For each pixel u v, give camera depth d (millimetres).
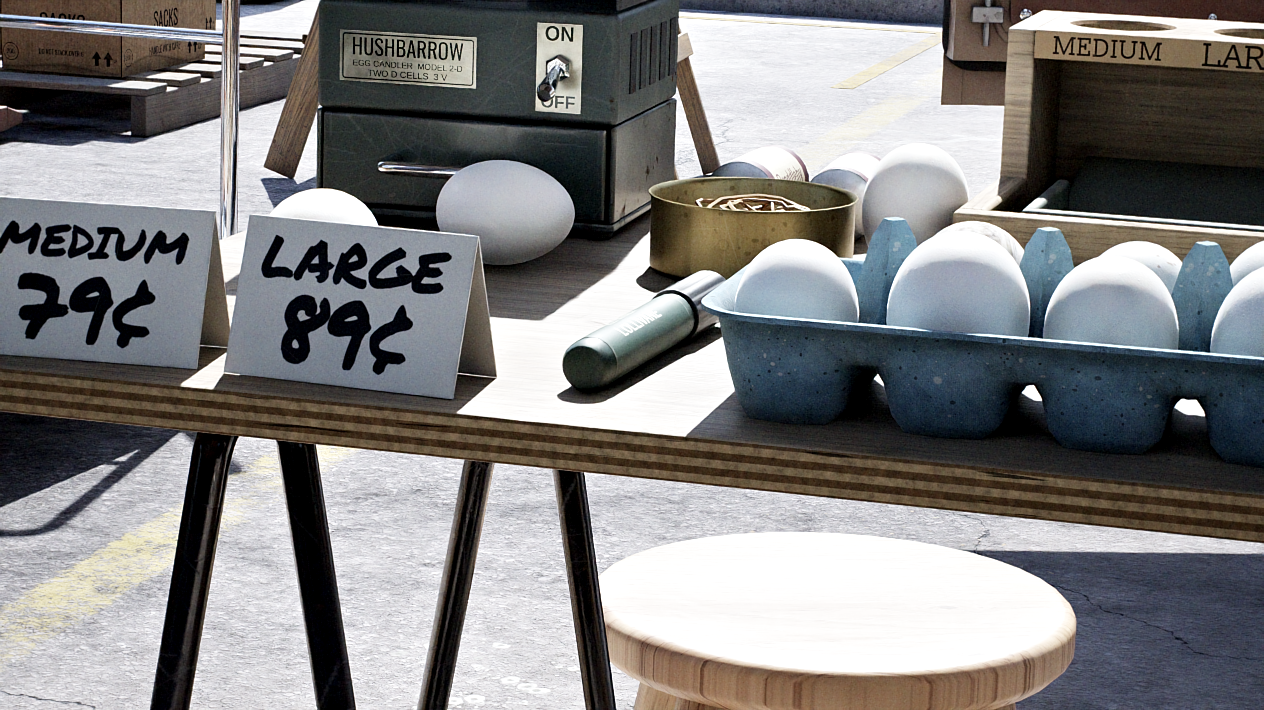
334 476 3769
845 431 959
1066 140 1331
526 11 1271
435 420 970
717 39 8875
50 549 3411
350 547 3458
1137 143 1322
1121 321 930
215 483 1039
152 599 3236
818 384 956
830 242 1196
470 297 1004
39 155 6268
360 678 2998
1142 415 931
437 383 986
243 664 3029
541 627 3182
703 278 1103
